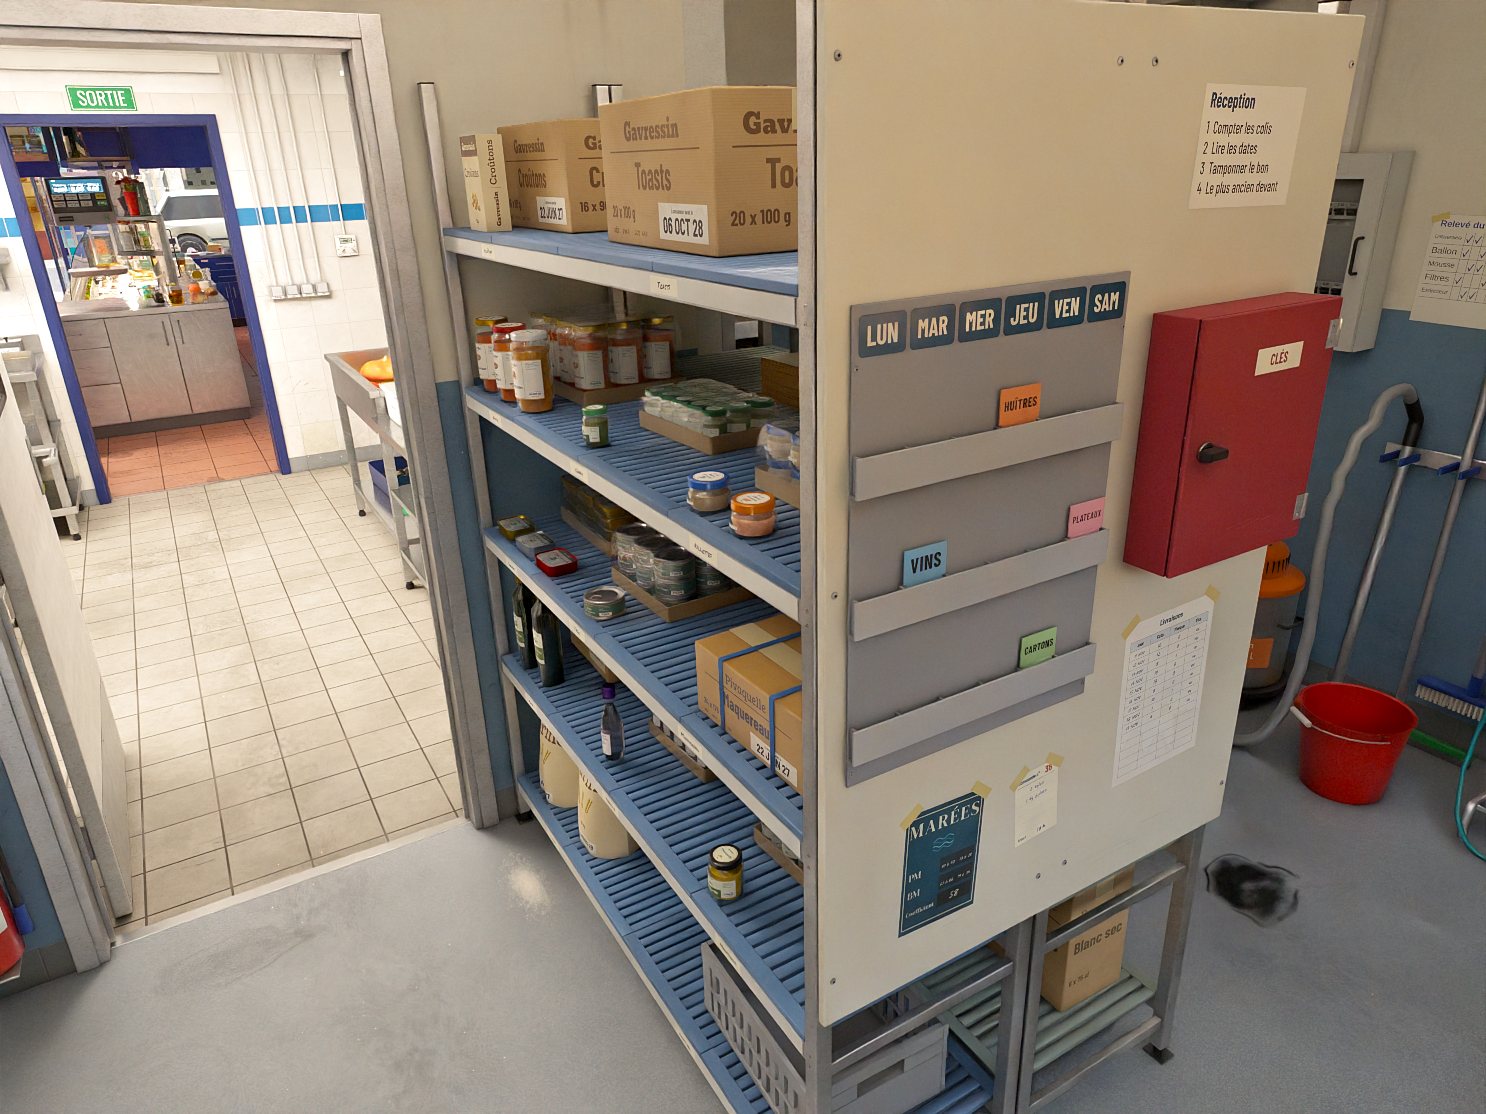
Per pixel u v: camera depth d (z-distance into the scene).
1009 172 1.117
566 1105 2.013
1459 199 2.767
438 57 2.202
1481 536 2.896
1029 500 1.295
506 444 2.552
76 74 5.170
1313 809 2.826
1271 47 1.276
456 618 2.614
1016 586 1.314
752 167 1.372
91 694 2.835
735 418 1.817
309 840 2.833
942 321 1.125
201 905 2.599
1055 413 1.270
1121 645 1.510
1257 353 1.327
